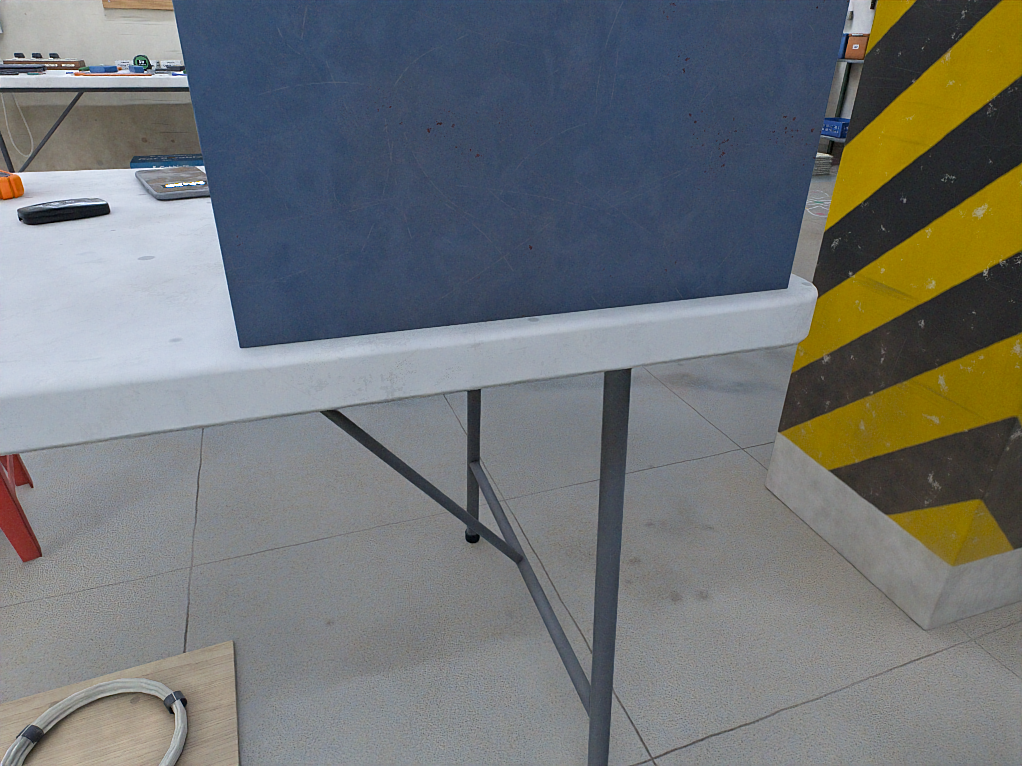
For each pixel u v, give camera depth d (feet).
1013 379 3.141
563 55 1.267
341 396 1.366
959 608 3.829
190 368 1.251
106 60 10.814
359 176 1.247
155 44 10.925
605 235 1.467
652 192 1.456
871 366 3.927
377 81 1.185
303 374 1.318
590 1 1.239
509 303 1.466
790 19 1.379
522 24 1.219
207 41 1.080
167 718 3.220
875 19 3.587
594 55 1.285
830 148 19.517
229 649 3.586
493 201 1.351
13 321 1.426
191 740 3.123
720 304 1.594
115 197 2.496
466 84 1.235
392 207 1.292
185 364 1.256
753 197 1.545
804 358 4.451
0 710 3.243
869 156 3.742
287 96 1.151
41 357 1.272
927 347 3.555
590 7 1.244
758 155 1.499
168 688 3.285
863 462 4.085
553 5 1.222
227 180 1.180
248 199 1.204
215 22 1.072
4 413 1.173
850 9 18.338
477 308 1.447
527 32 1.228
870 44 3.637
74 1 10.360
